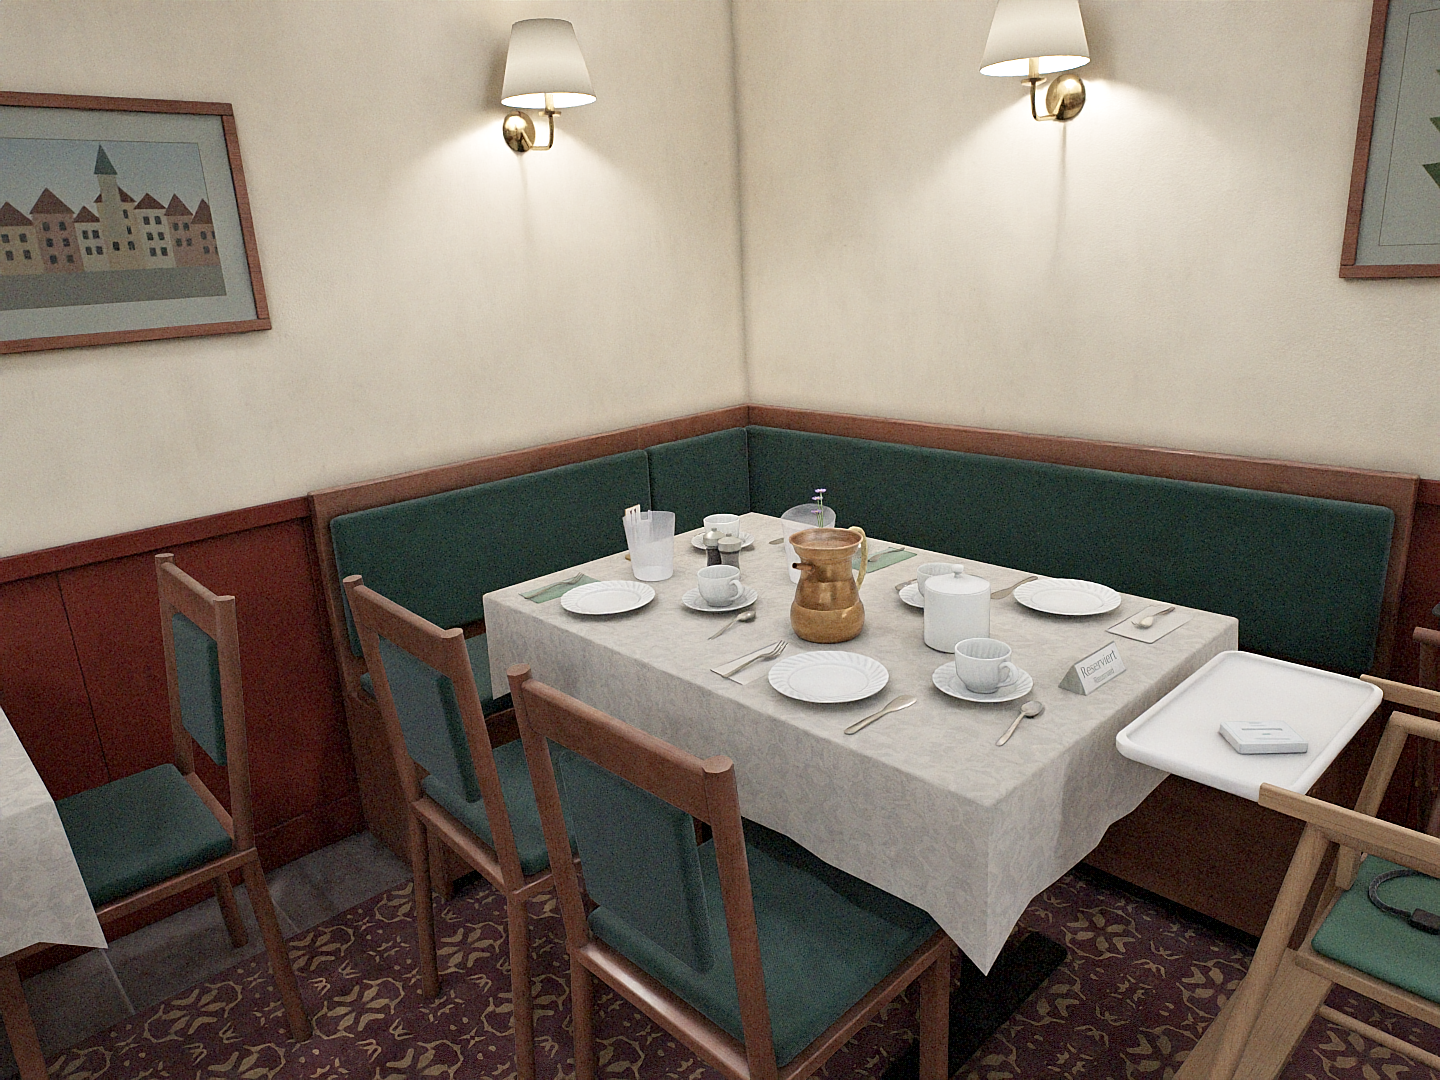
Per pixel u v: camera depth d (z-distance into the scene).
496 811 1.533
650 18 2.760
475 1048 1.840
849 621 1.687
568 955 2.071
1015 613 1.792
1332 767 1.866
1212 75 2.055
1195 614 1.743
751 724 1.498
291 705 2.391
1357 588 1.989
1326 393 2.038
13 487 1.928
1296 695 1.399
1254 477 2.130
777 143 2.944
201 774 2.272
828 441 2.941
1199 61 2.067
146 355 2.046
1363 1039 1.753
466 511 2.515
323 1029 1.906
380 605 1.620
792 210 2.962
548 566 2.722
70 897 1.359
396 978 2.031
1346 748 1.917
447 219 2.449
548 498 2.682
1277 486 2.101
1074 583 1.879
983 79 2.424
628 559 2.221
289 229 2.197
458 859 2.239
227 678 1.663
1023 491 2.496
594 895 1.334
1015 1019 1.839
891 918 1.421
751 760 1.515
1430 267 1.846
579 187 2.696
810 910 1.447
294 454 2.291
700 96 2.930
